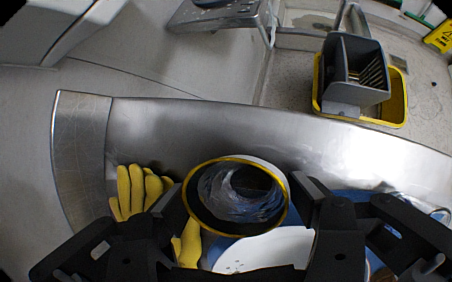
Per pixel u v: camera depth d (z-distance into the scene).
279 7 0.628
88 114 0.152
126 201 0.160
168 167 0.155
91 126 0.162
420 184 0.077
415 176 0.080
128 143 0.172
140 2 0.122
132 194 0.155
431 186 0.071
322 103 0.547
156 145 0.157
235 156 0.080
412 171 0.081
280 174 0.077
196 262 0.156
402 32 0.437
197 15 0.174
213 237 0.148
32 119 0.092
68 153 0.139
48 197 0.121
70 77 0.119
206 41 0.324
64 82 0.114
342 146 0.104
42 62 0.062
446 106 0.464
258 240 0.100
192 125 0.141
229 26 0.184
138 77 0.217
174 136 0.148
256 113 0.122
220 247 0.145
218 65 0.422
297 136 0.114
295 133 0.114
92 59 0.131
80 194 0.160
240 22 0.168
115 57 0.161
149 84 0.244
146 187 0.144
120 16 0.119
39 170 0.111
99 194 0.192
